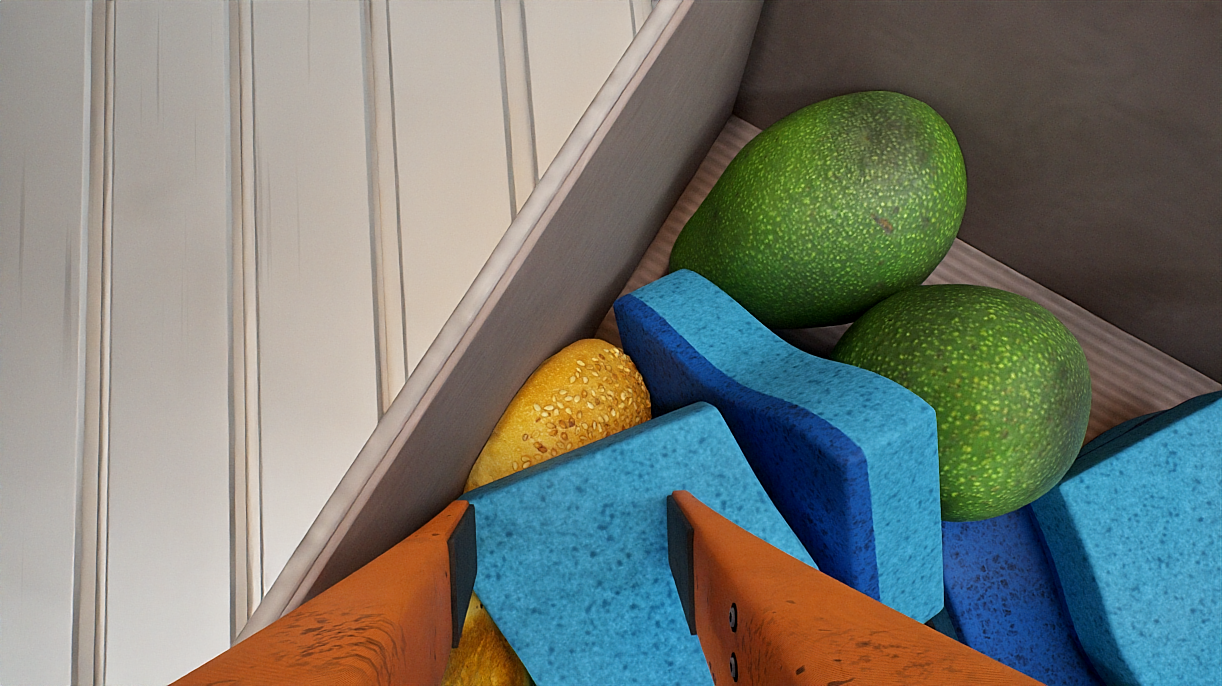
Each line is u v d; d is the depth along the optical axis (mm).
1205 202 236
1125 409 307
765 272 254
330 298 318
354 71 335
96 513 312
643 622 196
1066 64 220
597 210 203
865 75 265
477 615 199
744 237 255
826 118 246
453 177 327
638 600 197
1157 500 248
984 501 218
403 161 328
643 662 196
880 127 239
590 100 334
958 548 271
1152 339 308
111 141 342
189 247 321
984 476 212
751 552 135
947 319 219
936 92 255
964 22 225
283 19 339
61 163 327
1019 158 261
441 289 319
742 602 116
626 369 250
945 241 247
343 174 327
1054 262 299
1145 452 251
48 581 298
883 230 237
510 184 328
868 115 242
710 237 269
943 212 240
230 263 321
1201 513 247
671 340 243
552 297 210
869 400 199
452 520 168
